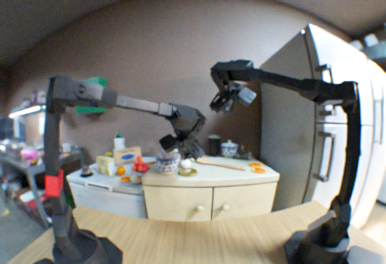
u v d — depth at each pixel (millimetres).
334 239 129
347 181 146
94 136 1185
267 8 992
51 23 892
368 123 404
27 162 590
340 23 819
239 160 733
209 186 499
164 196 514
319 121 454
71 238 143
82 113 1076
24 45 928
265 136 1016
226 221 397
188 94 1121
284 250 226
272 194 500
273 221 355
